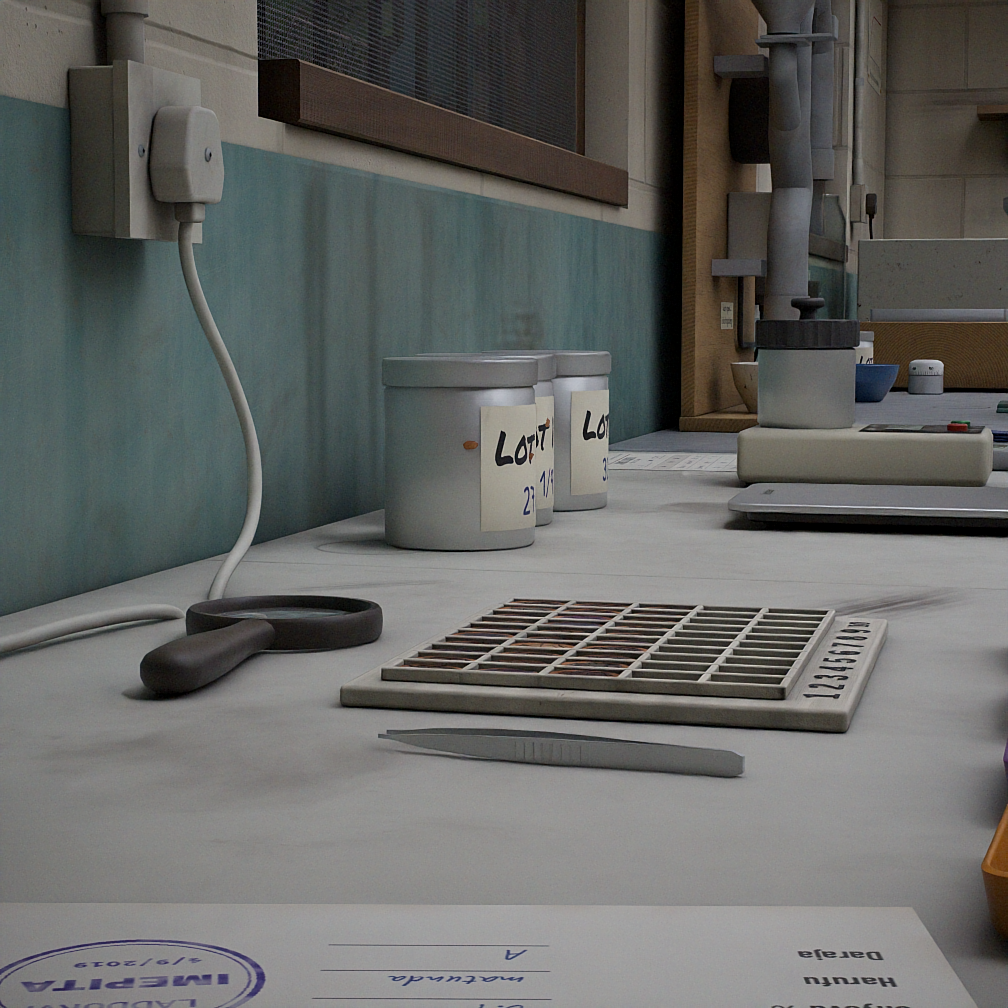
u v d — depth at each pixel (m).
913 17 5.459
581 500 1.434
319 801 0.576
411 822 0.552
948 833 0.541
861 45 4.623
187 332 1.130
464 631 0.810
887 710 0.711
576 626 0.818
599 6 2.260
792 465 1.616
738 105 2.592
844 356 1.630
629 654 0.756
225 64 1.175
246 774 0.609
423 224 1.542
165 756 0.634
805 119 2.477
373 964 0.403
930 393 3.597
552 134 2.243
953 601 0.983
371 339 1.433
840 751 0.643
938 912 0.470
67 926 0.428
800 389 1.625
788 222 2.487
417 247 1.529
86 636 0.871
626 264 2.265
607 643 0.777
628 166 2.269
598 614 0.853
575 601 0.892
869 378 3.248
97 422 1.027
